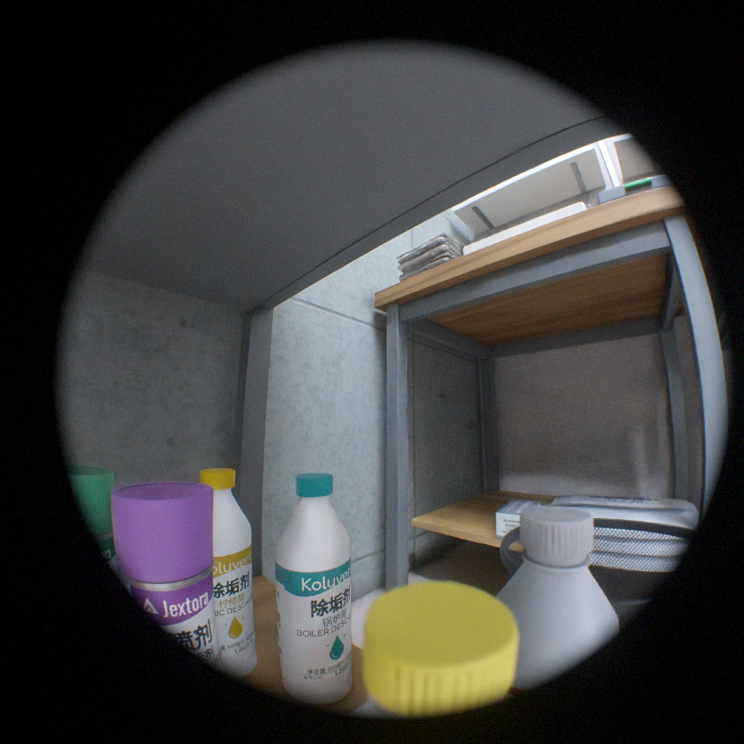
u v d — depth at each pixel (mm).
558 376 1079
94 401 372
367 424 776
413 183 230
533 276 556
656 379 863
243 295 433
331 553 230
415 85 150
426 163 210
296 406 629
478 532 673
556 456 1049
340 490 689
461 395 1167
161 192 219
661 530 335
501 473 1179
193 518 165
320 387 680
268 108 160
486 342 1147
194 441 475
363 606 653
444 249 719
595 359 999
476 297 636
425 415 973
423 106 164
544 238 519
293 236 297
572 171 968
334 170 215
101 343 386
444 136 186
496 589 716
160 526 149
